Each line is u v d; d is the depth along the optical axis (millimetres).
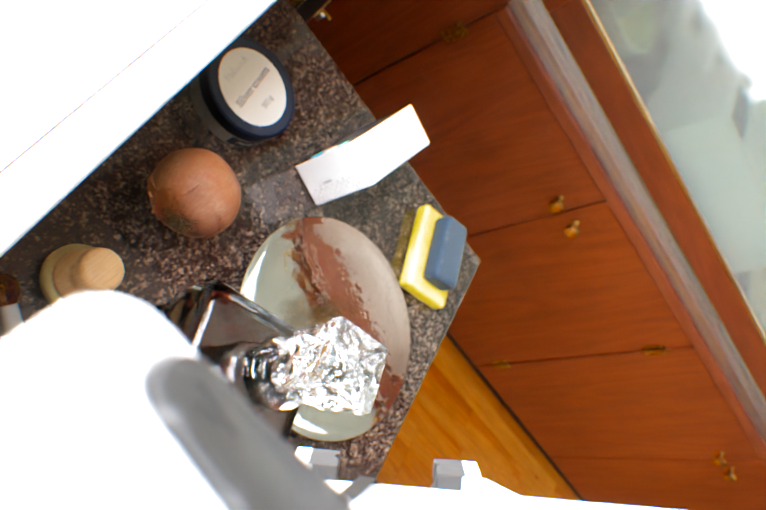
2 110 353
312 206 720
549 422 2047
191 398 74
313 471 85
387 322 765
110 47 401
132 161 586
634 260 1467
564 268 1572
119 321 75
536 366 1879
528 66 1236
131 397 66
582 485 2226
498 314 1790
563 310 1673
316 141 740
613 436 1959
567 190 1411
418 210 829
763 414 1696
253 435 81
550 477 2342
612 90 1275
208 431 72
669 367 1657
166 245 595
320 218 710
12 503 65
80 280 491
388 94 1431
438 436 1984
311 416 669
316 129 742
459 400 2075
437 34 1283
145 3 422
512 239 1576
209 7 455
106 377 66
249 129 637
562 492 2377
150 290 578
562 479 2390
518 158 1406
